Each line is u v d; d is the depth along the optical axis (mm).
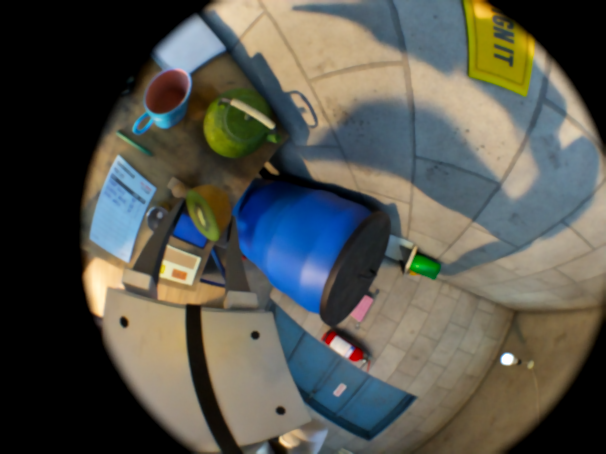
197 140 207
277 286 499
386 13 53
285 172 774
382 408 898
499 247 371
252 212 534
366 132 306
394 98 197
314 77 205
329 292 347
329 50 139
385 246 671
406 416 725
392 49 111
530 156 117
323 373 1236
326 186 699
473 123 156
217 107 161
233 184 345
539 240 213
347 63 159
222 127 189
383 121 257
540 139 80
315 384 1192
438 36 61
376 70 157
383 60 135
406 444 502
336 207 457
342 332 1294
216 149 219
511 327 737
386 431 673
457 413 552
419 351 1016
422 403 756
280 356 75
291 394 58
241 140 236
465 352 857
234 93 170
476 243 445
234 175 337
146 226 151
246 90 187
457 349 900
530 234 230
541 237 202
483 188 253
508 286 538
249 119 207
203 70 109
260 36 100
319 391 1143
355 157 412
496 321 849
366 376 1118
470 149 202
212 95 174
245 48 124
